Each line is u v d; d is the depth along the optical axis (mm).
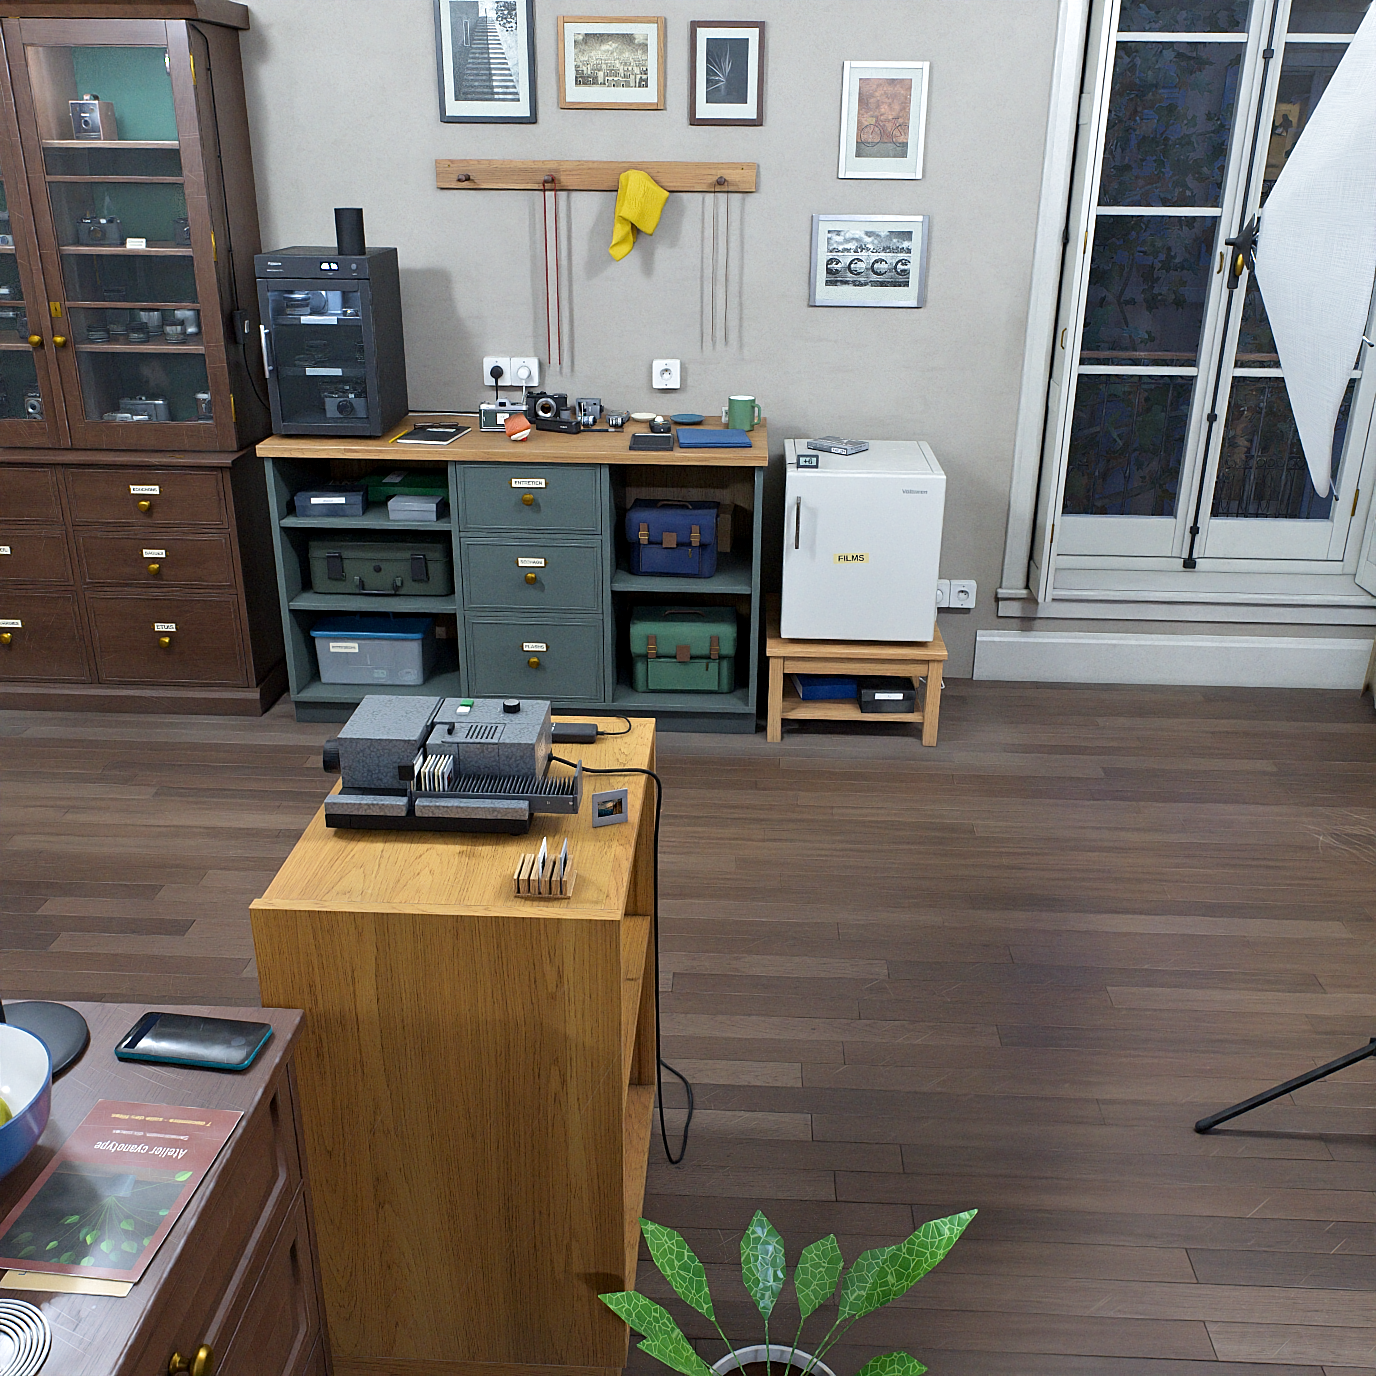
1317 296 1778
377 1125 1731
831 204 3938
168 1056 1371
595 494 3753
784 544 3776
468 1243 1799
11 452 3885
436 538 3979
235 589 3986
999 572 4335
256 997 2785
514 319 4102
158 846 3370
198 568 3963
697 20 3757
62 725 4050
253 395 4019
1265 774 3813
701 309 4067
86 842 3385
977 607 4383
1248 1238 2198
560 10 3777
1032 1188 2298
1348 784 3759
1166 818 3560
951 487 4238
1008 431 4164
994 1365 1966
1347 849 3413
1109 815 3572
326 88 3880
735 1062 2604
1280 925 3079
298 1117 1494
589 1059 1677
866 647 3882
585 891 1657
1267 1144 2405
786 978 2866
